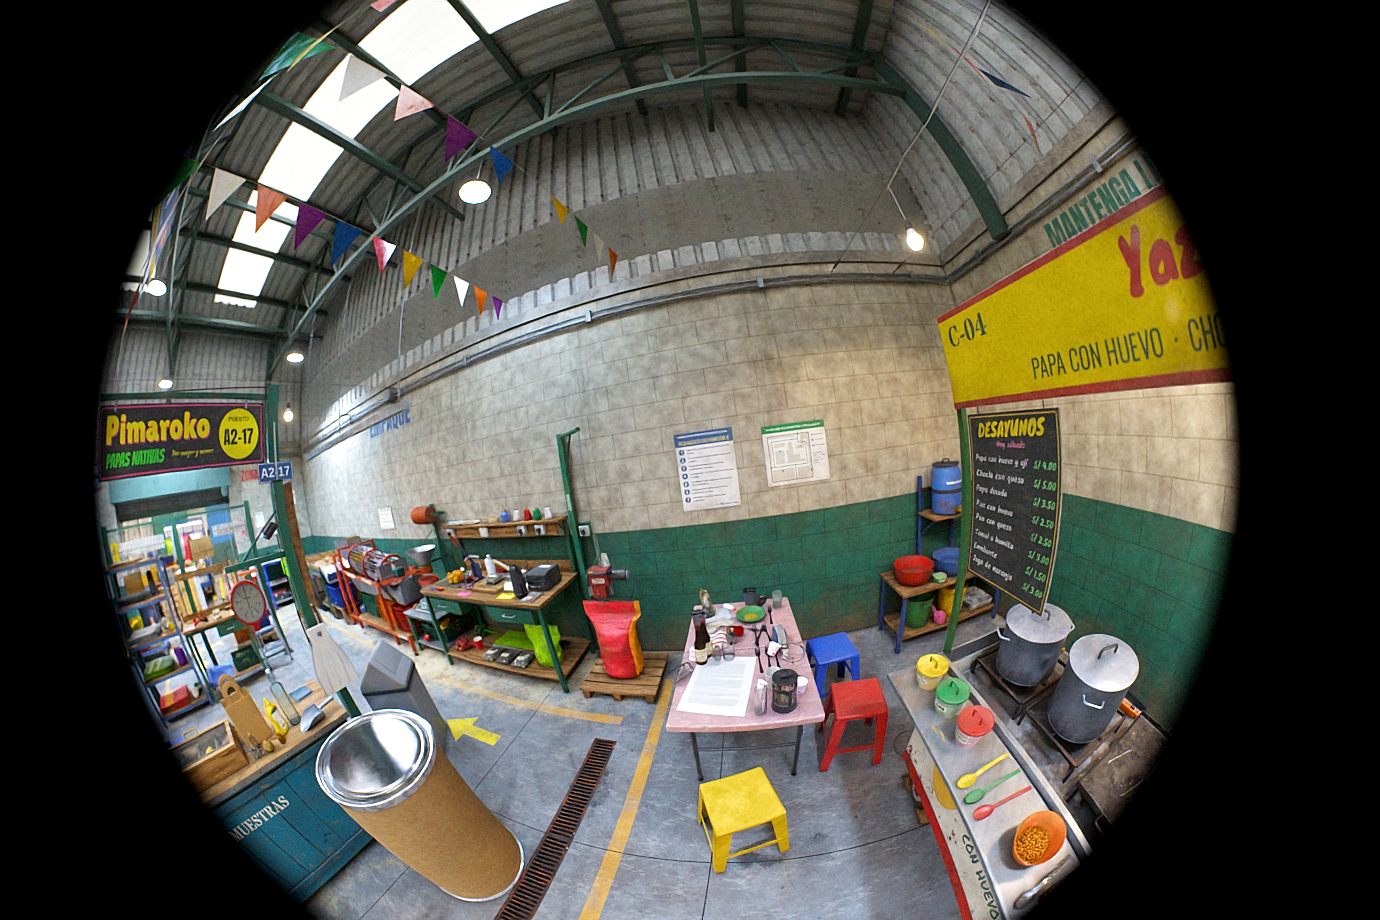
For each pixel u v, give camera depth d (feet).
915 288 6.527
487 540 9.561
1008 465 1.715
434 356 9.471
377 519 10.971
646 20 3.266
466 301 9.423
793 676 3.326
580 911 1.274
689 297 7.795
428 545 9.560
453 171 5.627
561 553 9.031
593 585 7.194
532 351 8.734
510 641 8.677
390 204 6.431
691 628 5.947
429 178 8.868
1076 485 2.971
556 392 8.672
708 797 2.691
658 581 8.537
